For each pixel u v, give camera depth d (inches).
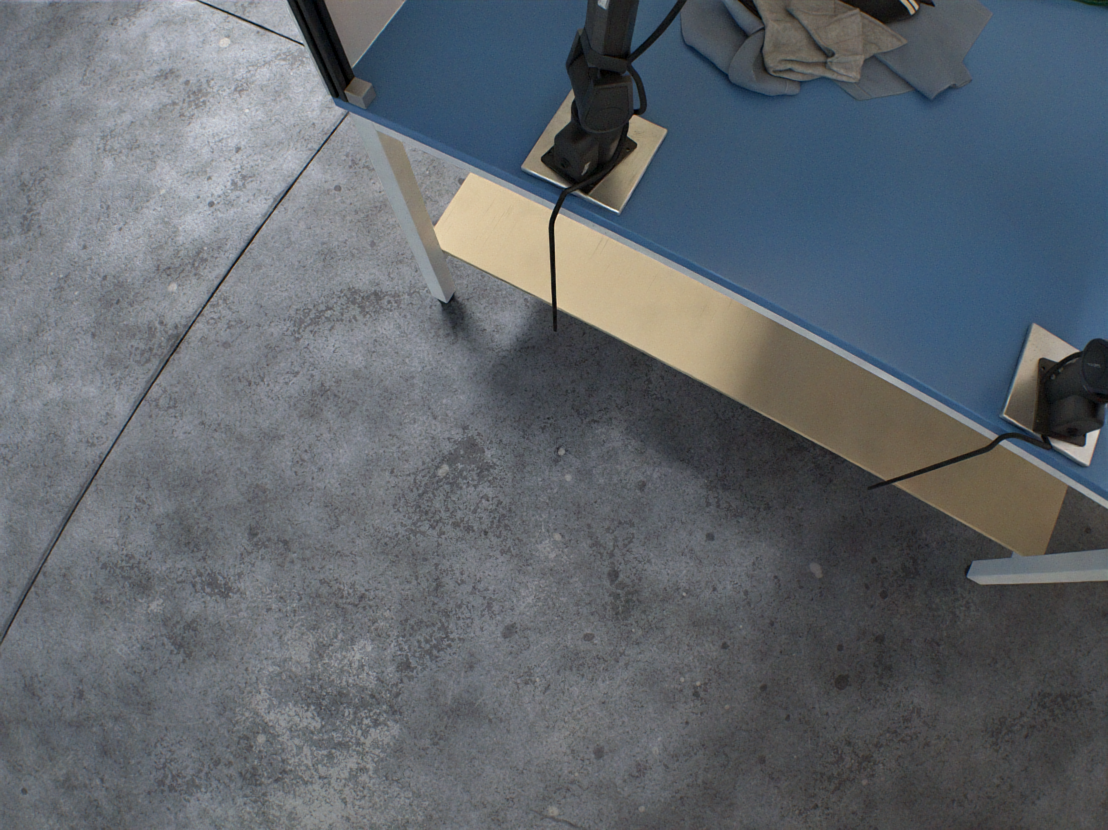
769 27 37.07
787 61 36.89
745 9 37.55
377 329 67.63
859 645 61.02
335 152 71.70
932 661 60.53
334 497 64.45
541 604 62.29
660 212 36.11
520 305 67.88
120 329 68.20
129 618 62.34
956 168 36.56
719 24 38.33
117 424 66.17
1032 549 53.42
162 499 64.61
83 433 66.05
